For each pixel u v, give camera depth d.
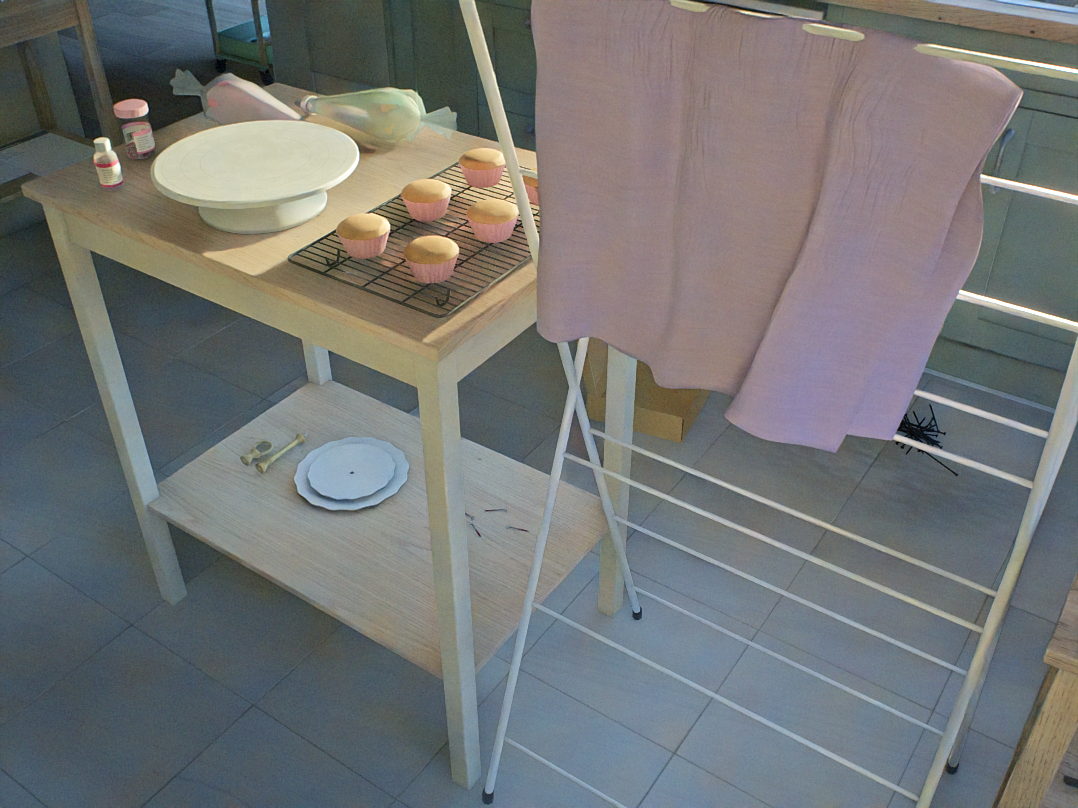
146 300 3.033
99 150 1.528
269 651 1.997
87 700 1.910
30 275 3.154
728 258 0.972
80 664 1.977
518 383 2.689
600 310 1.099
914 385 0.983
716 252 0.973
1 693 1.924
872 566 2.162
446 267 1.285
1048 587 2.112
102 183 1.554
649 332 1.078
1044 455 1.052
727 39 0.860
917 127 0.836
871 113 0.830
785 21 0.839
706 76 0.890
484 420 2.566
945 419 2.554
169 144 1.701
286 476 2.001
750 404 0.972
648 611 2.069
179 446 2.495
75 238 1.614
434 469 1.362
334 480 1.978
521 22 2.818
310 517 1.909
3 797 1.753
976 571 2.148
